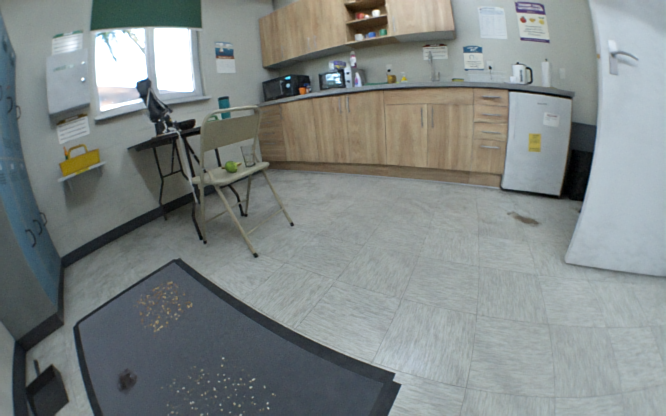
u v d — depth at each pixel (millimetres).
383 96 1939
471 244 1116
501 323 640
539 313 618
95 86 1139
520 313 651
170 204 1968
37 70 563
